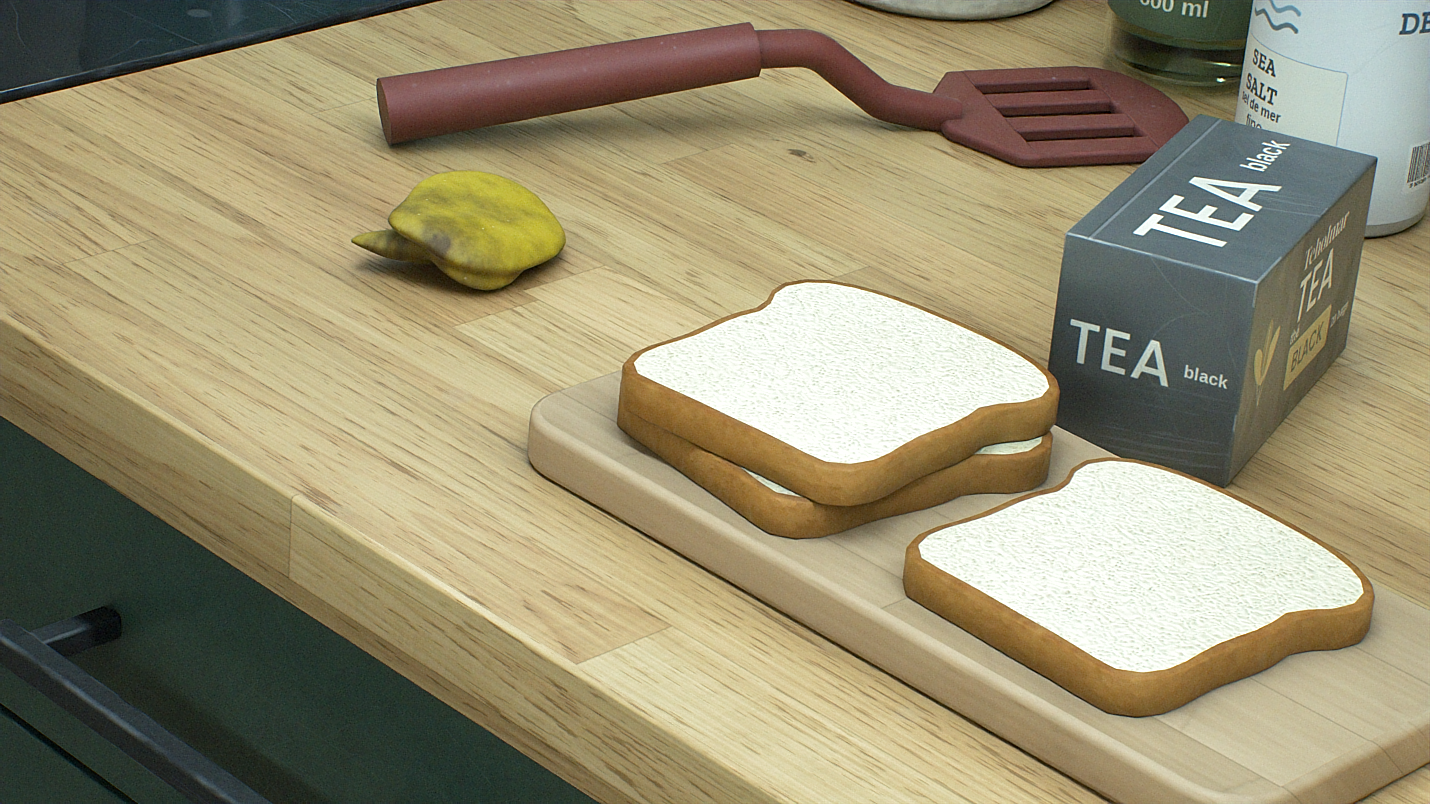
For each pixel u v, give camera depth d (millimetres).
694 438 1124
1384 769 1029
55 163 1360
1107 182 1426
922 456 1113
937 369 1157
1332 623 1063
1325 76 1366
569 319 1273
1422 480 1213
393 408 1200
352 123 1418
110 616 1272
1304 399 1263
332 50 1487
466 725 1141
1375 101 1367
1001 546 1081
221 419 1183
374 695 1174
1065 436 1181
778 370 1147
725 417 1114
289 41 1492
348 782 1197
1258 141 1274
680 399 1124
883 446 1105
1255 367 1189
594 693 1053
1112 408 1203
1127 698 1021
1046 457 1144
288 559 1150
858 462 1094
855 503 1096
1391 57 1360
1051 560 1076
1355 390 1273
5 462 1304
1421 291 1355
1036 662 1040
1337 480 1208
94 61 1455
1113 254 1182
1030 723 1031
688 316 1283
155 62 1465
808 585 1084
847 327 1180
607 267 1315
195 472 1176
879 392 1139
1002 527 1092
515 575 1106
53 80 1435
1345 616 1063
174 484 1186
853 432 1112
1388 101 1368
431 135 1396
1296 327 1228
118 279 1273
